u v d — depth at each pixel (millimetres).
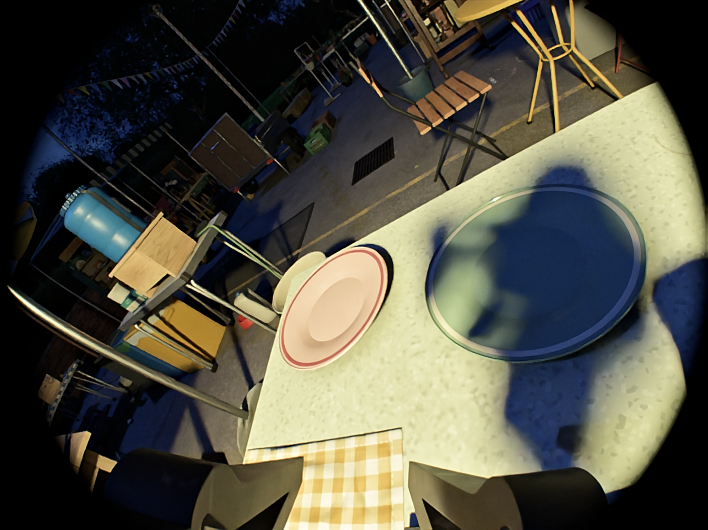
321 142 4085
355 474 228
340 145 3681
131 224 1358
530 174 307
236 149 4127
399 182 2139
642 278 166
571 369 181
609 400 157
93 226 1250
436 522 85
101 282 5821
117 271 1428
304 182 3679
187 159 11168
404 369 263
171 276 1521
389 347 288
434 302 263
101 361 2445
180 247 1503
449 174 1804
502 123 1777
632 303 163
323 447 263
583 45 1517
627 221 193
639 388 149
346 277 397
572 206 235
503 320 224
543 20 2350
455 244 293
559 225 241
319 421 286
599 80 1438
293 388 338
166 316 2122
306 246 2477
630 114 263
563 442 160
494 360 200
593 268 201
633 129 251
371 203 2215
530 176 305
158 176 8683
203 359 2105
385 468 217
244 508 64
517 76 2016
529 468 163
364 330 296
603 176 247
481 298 251
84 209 1215
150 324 1998
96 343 1023
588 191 228
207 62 5864
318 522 219
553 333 188
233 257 3657
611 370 165
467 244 288
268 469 84
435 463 199
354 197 2471
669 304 161
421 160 2133
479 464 181
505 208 281
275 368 383
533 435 172
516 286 236
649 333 161
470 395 213
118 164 5220
